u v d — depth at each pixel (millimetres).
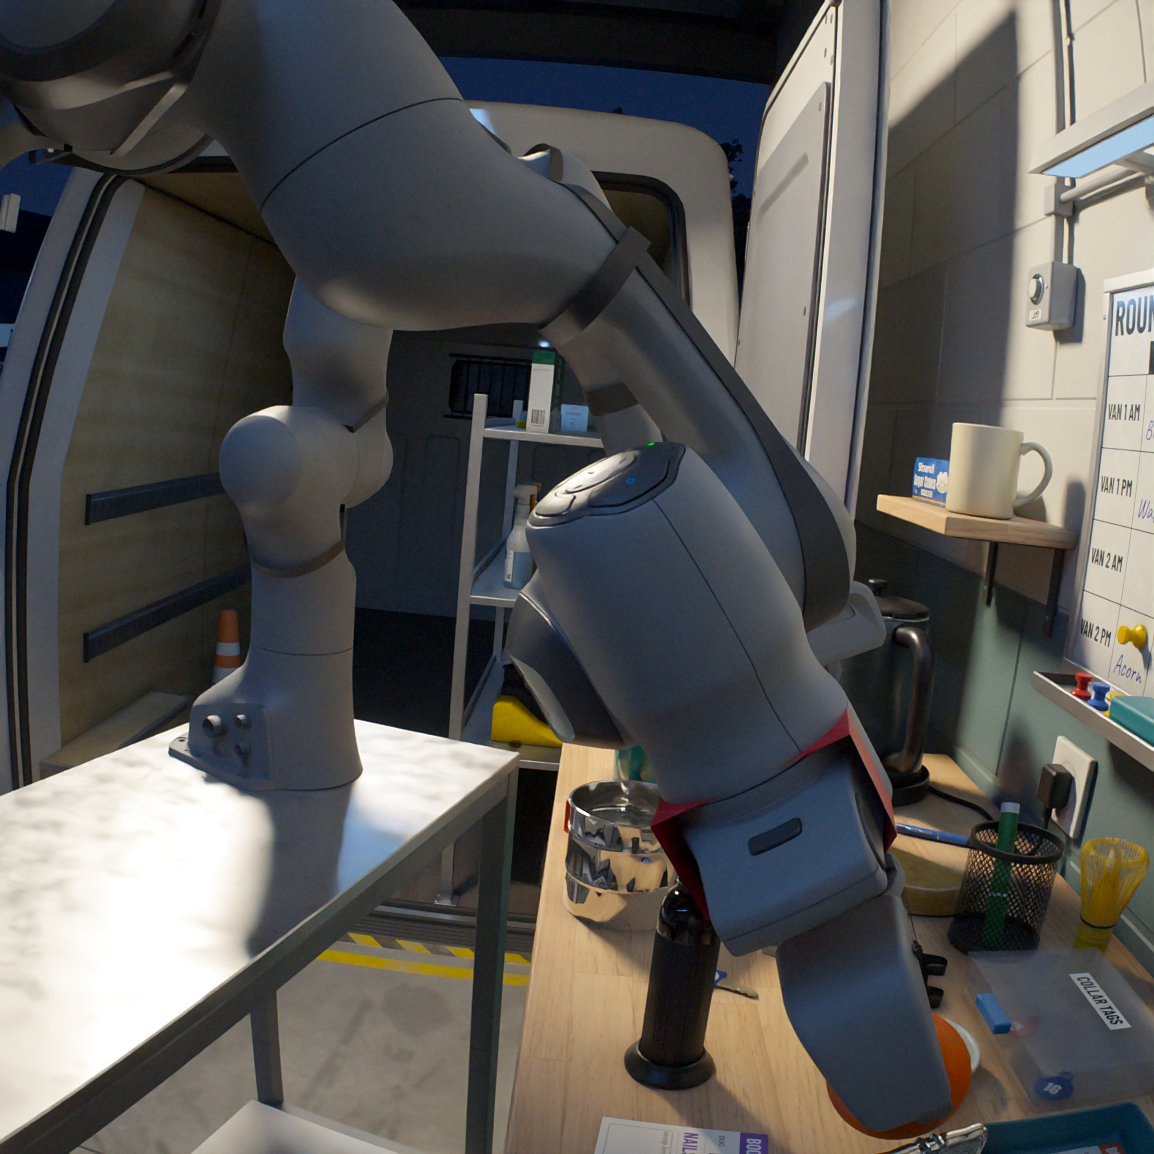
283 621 1016
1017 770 1109
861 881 344
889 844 384
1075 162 832
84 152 440
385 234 418
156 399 3234
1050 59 1085
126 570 3193
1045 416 1122
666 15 3828
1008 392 1246
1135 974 727
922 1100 346
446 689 4635
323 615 1026
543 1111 551
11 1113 442
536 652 447
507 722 2664
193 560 3794
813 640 1021
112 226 2603
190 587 3780
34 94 355
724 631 379
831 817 367
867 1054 348
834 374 1344
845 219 1314
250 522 976
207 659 4030
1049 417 1110
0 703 2431
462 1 3818
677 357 481
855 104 1291
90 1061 522
